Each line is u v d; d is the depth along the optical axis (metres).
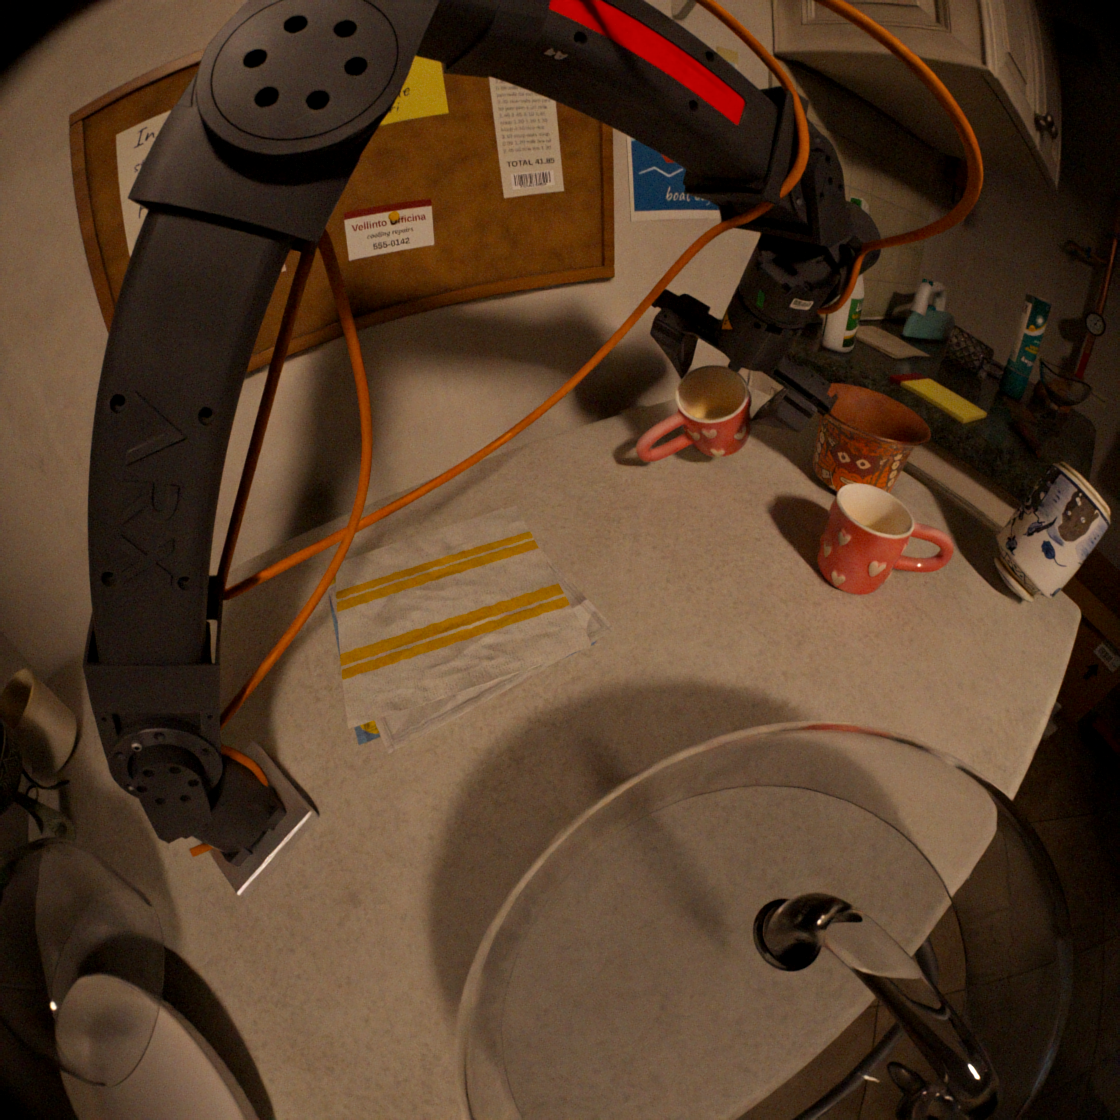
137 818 0.224
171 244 0.069
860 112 0.475
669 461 0.513
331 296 0.372
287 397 0.416
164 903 0.185
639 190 0.463
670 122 0.132
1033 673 0.292
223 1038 0.131
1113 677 0.830
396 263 0.387
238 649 0.342
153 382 0.088
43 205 0.111
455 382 0.522
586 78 0.106
